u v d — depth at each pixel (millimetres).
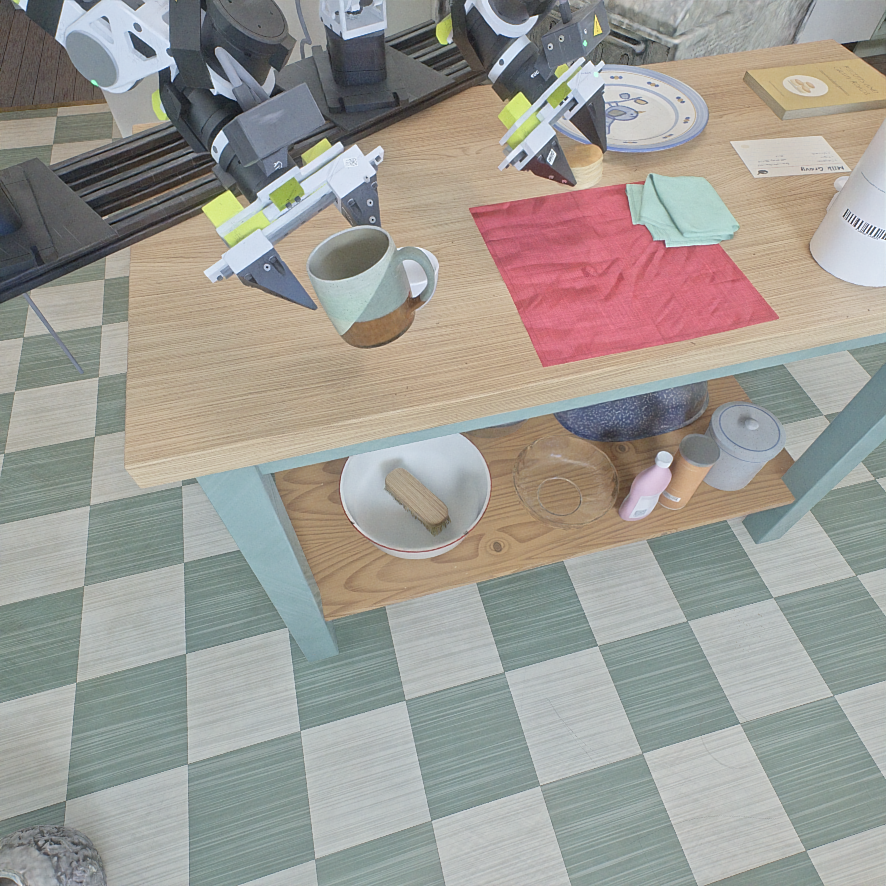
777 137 997
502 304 766
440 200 890
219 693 1347
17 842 1047
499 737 1304
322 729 1308
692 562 1542
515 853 1189
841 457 1244
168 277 785
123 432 1746
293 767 1267
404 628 1434
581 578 1512
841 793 1259
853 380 1899
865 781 1273
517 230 851
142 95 2060
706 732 1318
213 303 759
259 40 483
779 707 1350
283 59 506
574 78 738
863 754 1301
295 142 918
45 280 768
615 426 1443
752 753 1297
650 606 1474
